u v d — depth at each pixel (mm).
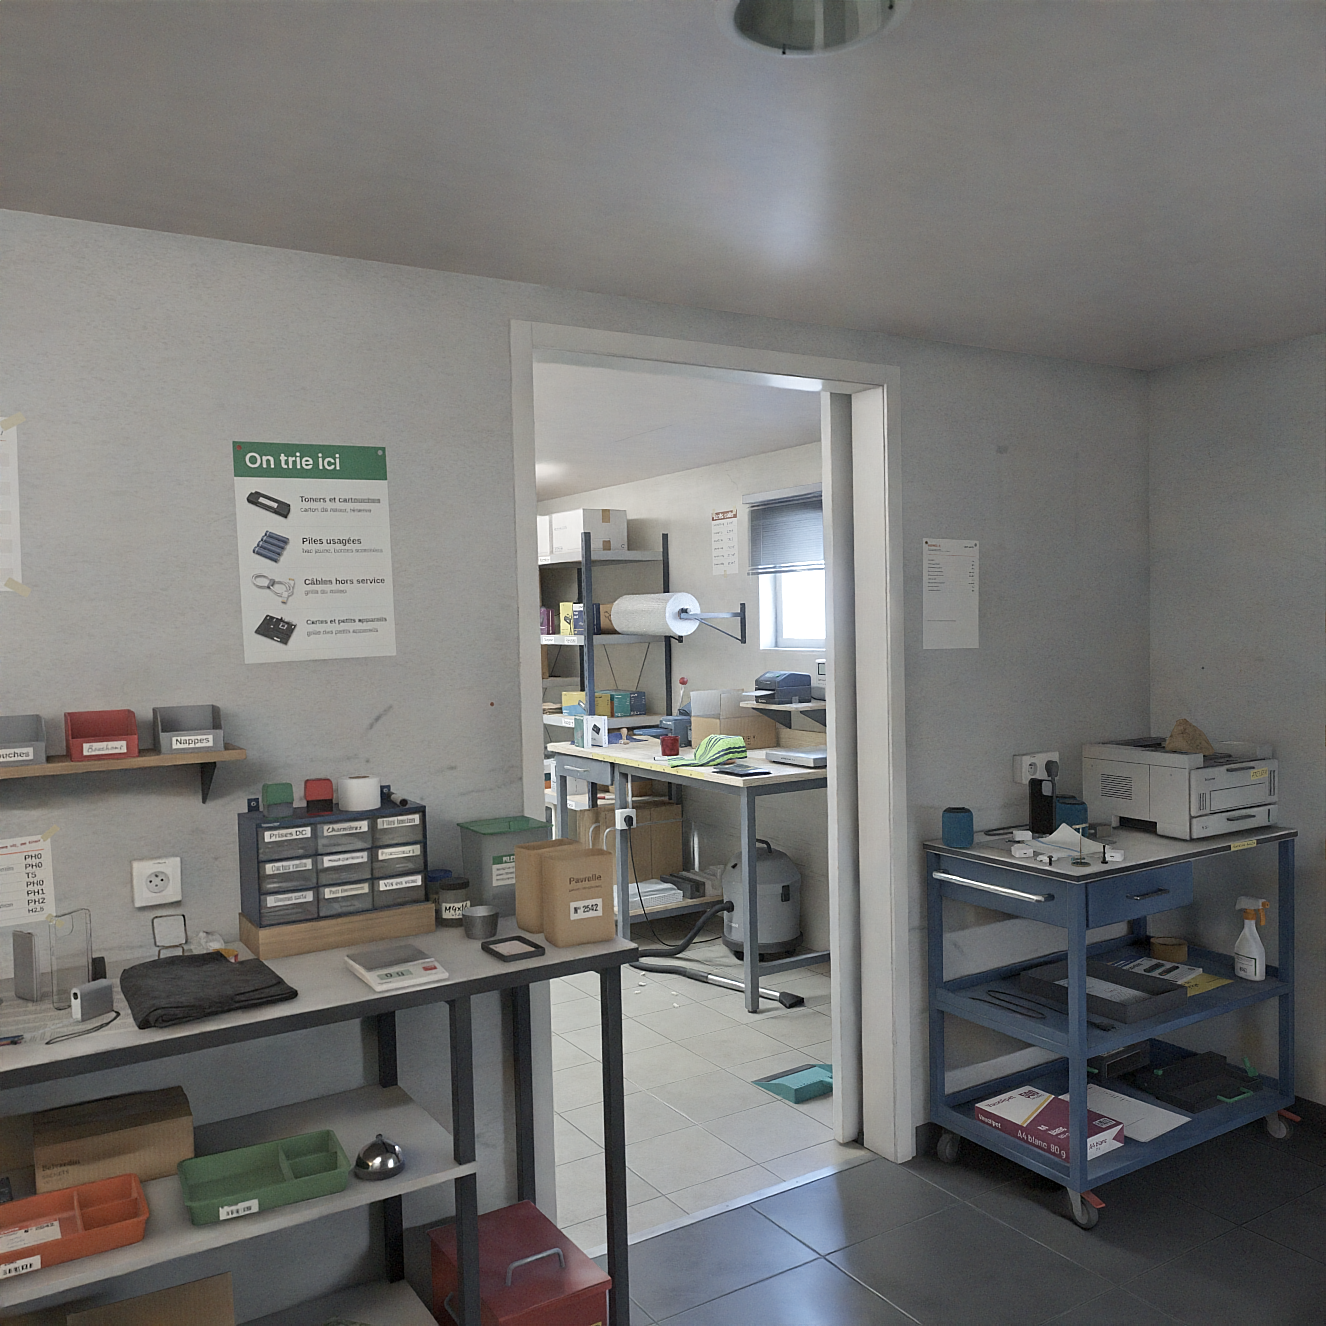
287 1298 2309
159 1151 1982
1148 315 2938
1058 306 2829
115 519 2113
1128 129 1785
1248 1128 3308
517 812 2544
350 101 1626
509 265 2397
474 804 2491
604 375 3511
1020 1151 2911
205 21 1402
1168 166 1940
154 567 2149
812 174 1938
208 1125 2194
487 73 1552
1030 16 1436
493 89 1600
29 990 1902
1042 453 3390
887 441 3062
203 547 2192
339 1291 2364
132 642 2132
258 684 2251
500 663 2514
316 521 2297
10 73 1521
